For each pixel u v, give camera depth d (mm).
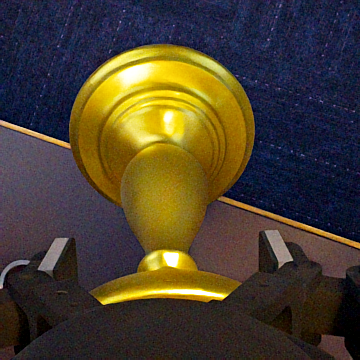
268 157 1452
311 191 1430
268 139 1454
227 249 555
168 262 305
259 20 1477
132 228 357
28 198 590
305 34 1456
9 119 1566
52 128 1546
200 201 362
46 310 165
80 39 1549
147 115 423
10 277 198
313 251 542
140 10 1528
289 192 1438
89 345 101
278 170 1446
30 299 176
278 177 1445
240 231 554
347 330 192
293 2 1466
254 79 1469
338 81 1436
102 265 573
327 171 1427
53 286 176
